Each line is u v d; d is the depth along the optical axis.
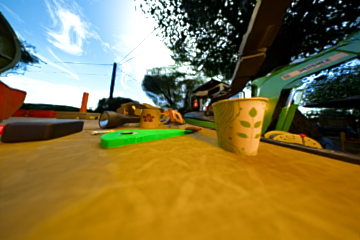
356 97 2.446
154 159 0.082
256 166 0.076
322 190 0.051
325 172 0.071
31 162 0.070
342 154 0.095
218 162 0.081
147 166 0.070
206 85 1.895
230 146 0.108
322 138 1.961
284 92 2.865
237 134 0.102
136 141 0.131
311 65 1.020
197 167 0.071
